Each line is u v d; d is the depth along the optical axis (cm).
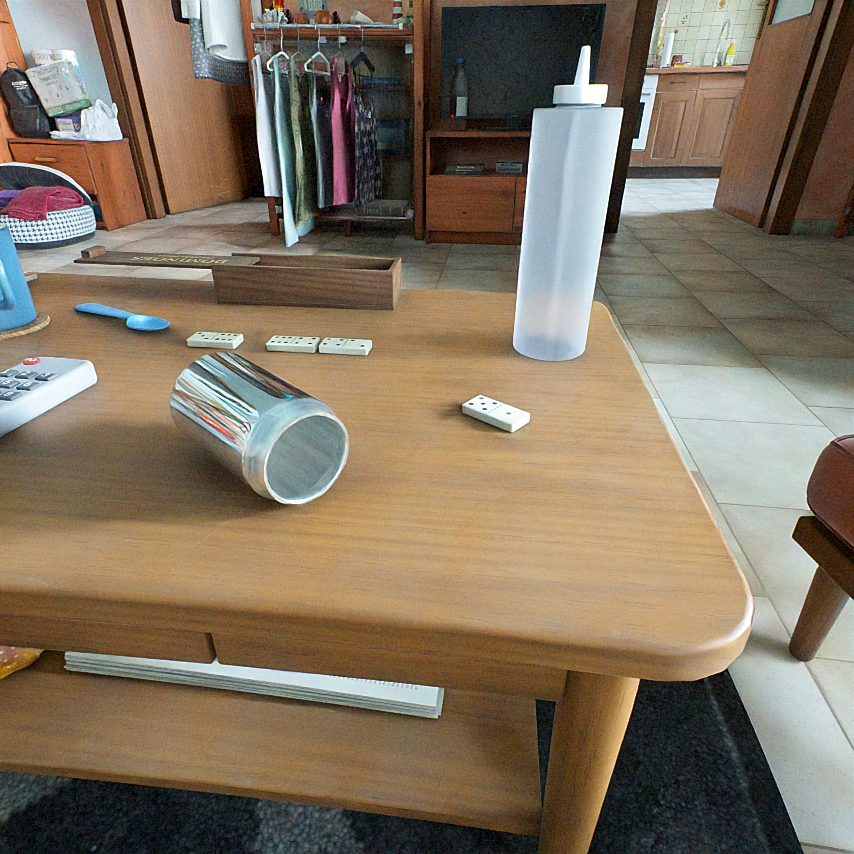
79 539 31.4
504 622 26.3
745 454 119.1
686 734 65.9
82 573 29.1
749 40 538.8
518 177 277.7
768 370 156.9
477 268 255.2
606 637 25.7
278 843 56.2
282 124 254.2
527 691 34.6
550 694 34.5
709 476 112.0
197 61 257.8
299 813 58.4
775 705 69.8
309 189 272.8
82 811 59.0
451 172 286.4
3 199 284.0
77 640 37.1
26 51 318.6
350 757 48.5
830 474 62.4
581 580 28.7
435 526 32.3
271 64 242.3
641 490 35.4
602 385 48.8
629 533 31.9
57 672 55.9
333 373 50.8
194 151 375.3
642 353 167.6
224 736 50.1
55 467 37.5
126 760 48.5
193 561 29.8
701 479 111.1
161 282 76.2
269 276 66.0
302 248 288.9
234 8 269.0
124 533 31.8
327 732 50.4
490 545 30.9
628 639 25.6
